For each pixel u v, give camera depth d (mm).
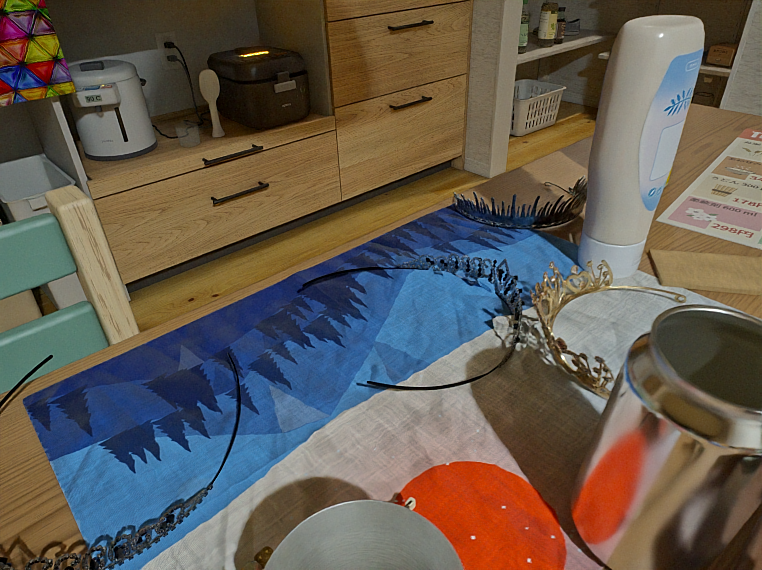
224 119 1916
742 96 1569
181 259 1728
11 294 391
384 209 2180
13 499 297
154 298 1699
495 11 2069
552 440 318
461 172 2478
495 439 321
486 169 2404
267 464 310
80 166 1440
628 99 370
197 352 394
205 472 307
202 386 365
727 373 236
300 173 1901
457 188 2330
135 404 353
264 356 389
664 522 213
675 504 205
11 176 1634
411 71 2052
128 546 261
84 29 1673
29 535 279
